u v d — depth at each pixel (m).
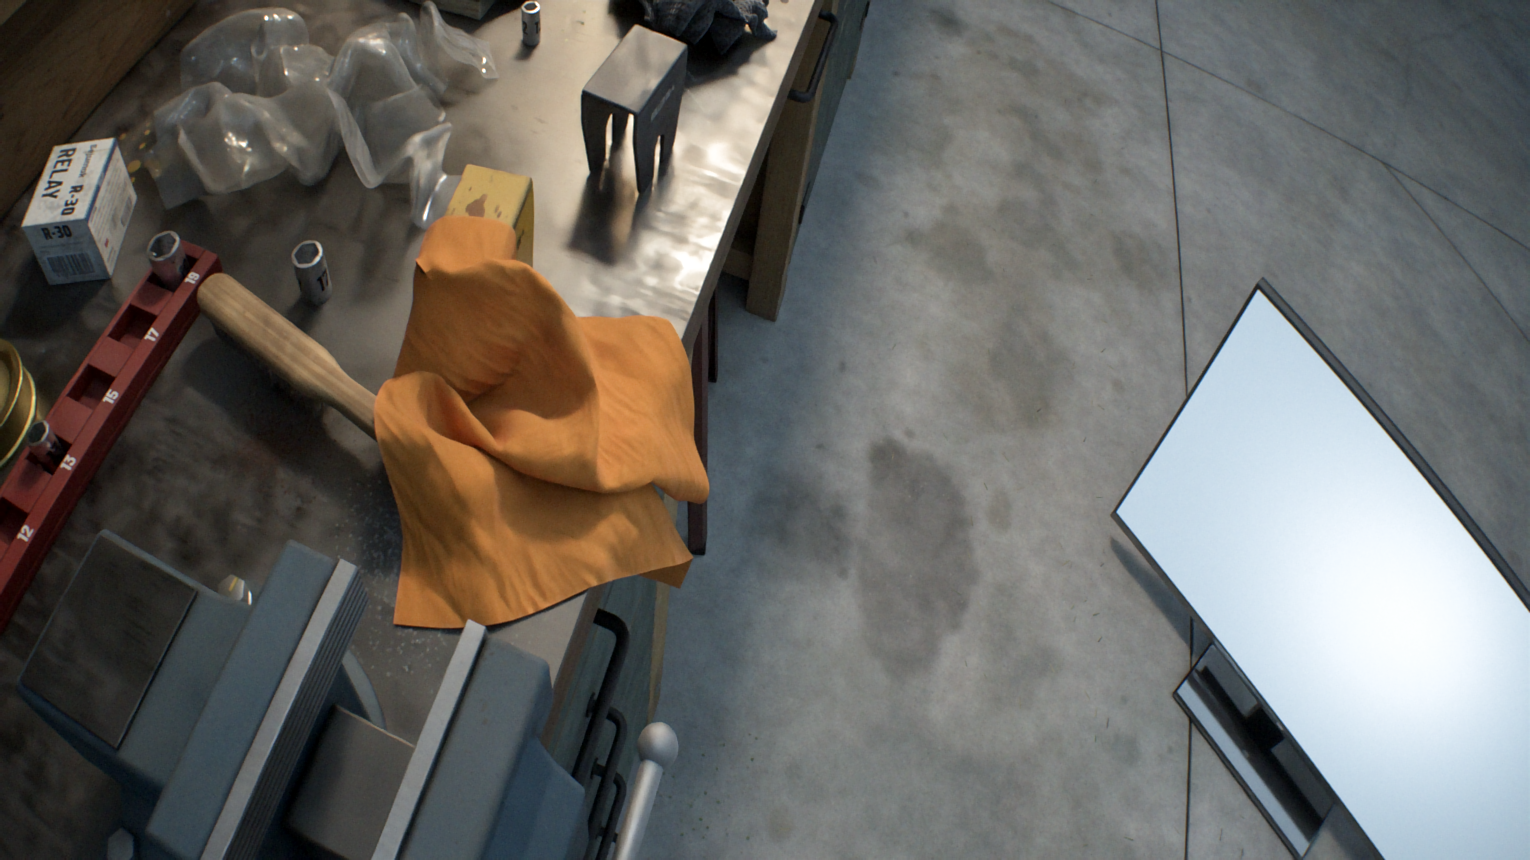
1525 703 1.057
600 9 0.858
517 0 0.851
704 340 1.303
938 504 1.729
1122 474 1.829
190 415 0.568
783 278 1.817
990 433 1.834
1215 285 2.190
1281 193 2.467
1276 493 1.350
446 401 0.565
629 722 1.137
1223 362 1.356
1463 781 1.184
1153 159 2.427
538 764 0.363
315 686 0.352
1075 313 2.051
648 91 0.671
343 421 0.584
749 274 1.856
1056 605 1.649
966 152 2.295
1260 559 1.420
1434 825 1.254
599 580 0.555
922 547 1.675
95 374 0.560
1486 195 2.769
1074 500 1.777
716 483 1.686
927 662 1.558
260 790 0.320
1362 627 1.281
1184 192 2.372
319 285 0.620
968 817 1.424
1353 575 1.269
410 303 0.642
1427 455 2.009
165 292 0.593
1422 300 2.340
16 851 0.407
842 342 1.902
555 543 0.560
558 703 0.541
